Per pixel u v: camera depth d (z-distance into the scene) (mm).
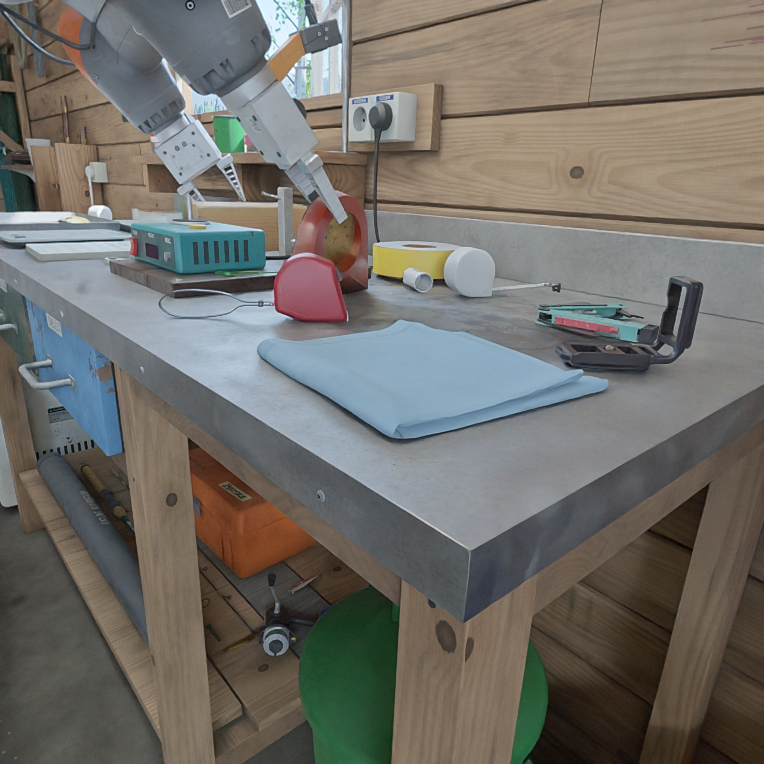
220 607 1152
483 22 858
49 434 1794
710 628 683
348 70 1091
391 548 262
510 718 343
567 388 385
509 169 873
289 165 658
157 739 1094
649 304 732
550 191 828
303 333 533
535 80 813
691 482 469
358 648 754
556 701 1009
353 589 1217
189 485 706
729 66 635
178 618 750
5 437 1612
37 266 857
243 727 924
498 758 348
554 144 810
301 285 558
